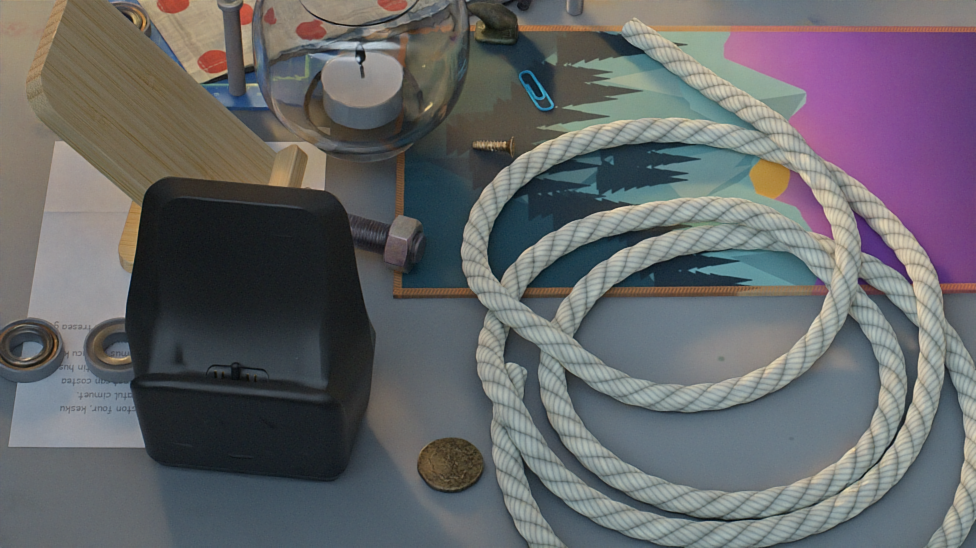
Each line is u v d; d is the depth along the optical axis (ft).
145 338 3.183
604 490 3.341
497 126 3.818
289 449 3.229
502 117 3.833
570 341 3.437
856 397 3.508
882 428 3.422
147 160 3.429
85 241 3.563
